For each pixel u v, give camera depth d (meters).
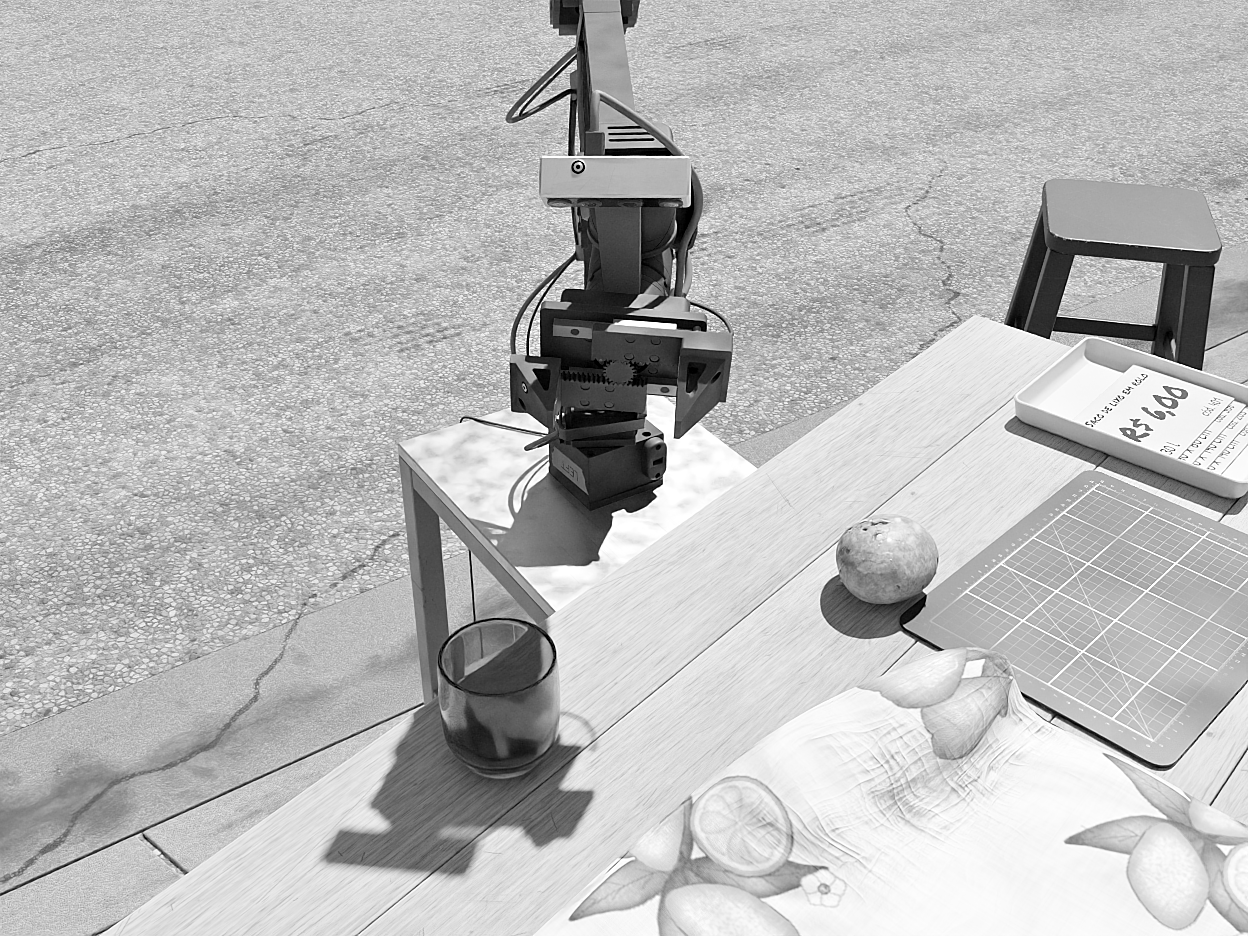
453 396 2.773
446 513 1.504
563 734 0.938
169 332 2.998
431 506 1.540
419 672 2.081
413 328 3.019
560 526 1.436
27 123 4.112
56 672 2.078
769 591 1.070
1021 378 1.352
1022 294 2.687
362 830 0.866
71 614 2.193
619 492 1.473
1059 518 1.147
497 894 0.825
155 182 3.725
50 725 1.983
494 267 3.283
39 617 2.186
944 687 0.872
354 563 2.308
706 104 4.284
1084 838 0.846
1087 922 0.802
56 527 2.390
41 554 2.325
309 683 2.060
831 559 1.104
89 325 3.024
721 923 0.793
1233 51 4.779
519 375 0.861
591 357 0.864
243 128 4.084
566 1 1.277
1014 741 0.903
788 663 0.999
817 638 1.023
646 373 0.894
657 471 1.473
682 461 1.541
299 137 4.022
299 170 3.803
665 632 1.028
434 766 0.912
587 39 1.142
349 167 3.823
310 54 4.703
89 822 1.831
